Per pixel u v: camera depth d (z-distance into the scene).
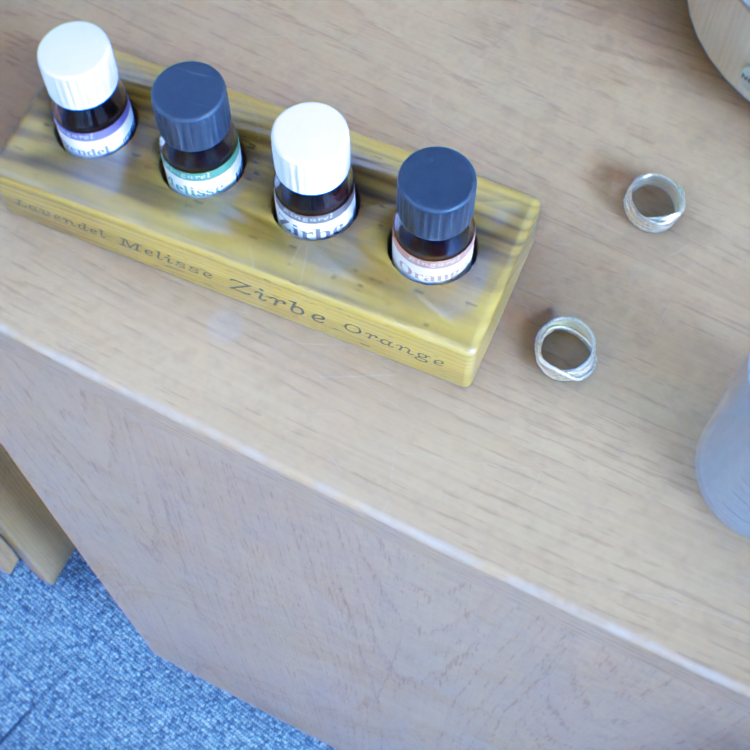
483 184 0.433
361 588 0.562
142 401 0.435
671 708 0.496
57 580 1.229
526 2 0.498
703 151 0.471
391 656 0.655
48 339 0.442
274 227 0.427
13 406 0.586
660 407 0.433
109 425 0.531
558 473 0.424
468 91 0.481
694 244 0.456
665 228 0.455
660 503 0.420
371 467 0.425
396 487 0.422
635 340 0.442
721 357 0.440
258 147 0.439
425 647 0.602
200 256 0.427
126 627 1.211
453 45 0.489
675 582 0.409
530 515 0.418
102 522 0.719
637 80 0.483
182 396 0.434
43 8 0.498
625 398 0.434
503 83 0.483
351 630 0.646
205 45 0.490
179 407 0.433
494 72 0.484
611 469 0.424
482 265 0.421
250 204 0.430
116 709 1.181
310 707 0.951
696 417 0.431
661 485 0.422
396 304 0.416
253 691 1.027
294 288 0.420
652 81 0.483
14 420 0.609
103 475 0.616
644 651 0.406
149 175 0.435
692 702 0.476
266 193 0.432
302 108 0.398
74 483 0.665
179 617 0.879
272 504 0.513
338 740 1.041
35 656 1.200
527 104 0.479
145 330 0.444
